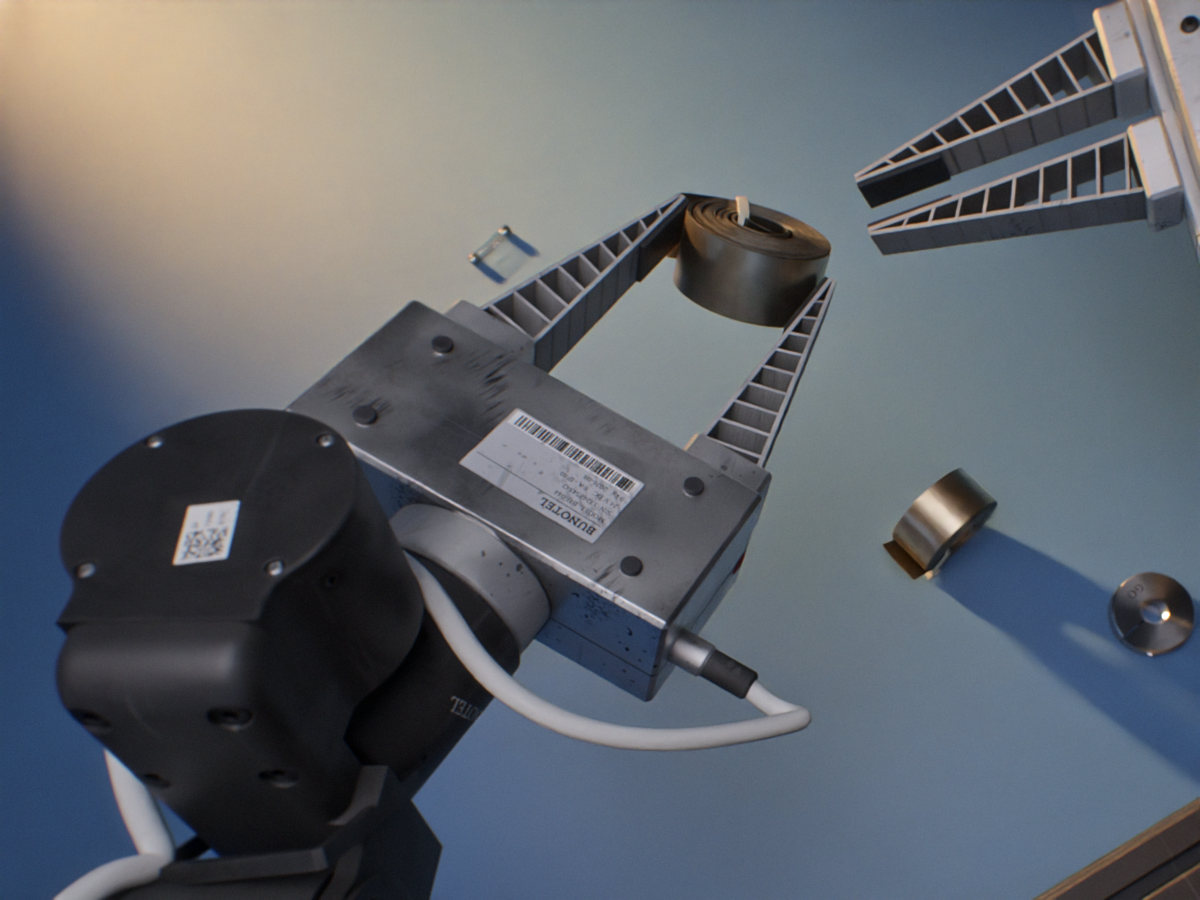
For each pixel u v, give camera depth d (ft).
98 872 0.791
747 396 1.286
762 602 2.135
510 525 1.045
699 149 2.400
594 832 2.016
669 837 2.016
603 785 2.039
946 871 2.006
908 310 2.304
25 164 2.363
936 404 2.249
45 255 2.308
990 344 2.286
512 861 2.001
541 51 2.459
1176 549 2.174
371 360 1.098
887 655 2.110
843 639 2.117
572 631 1.120
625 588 1.042
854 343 2.283
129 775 0.825
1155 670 2.109
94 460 2.192
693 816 2.026
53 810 2.016
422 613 0.927
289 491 0.806
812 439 2.225
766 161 2.394
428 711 0.969
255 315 2.280
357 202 2.353
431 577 0.966
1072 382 2.266
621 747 0.985
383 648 0.872
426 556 1.012
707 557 1.082
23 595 2.119
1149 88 1.322
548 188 2.369
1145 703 2.092
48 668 2.083
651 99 2.431
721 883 1.996
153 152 2.376
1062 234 2.356
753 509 1.129
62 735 2.051
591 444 1.114
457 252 2.325
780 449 2.219
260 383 2.241
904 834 2.022
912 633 2.122
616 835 2.015
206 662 0.724
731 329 2.287
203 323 2.274
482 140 2.397
